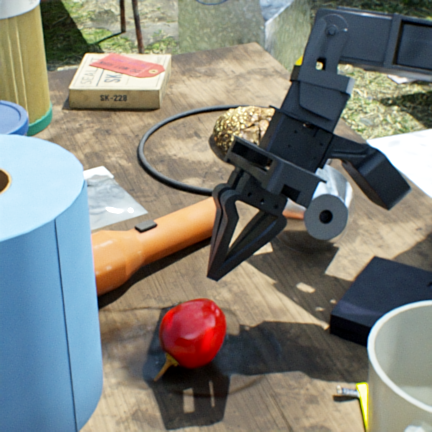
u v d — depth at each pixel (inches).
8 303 23.69
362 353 29.94
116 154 43.62
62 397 26.20
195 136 45.02
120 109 48.37
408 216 37.42
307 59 27.08
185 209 35.65
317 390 28.47
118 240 32.79
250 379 29.01
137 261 33.28
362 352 29.99
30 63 44.66
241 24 112.30
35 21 44.18
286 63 120.84
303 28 124.52
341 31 26.91
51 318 24.80
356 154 28.37
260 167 28.95
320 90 27.09
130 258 32.82
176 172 41.71
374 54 27.06
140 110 48.14
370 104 129.65
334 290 33.06
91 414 27.79
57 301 24.76
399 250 35.23
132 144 44.52
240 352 30.15
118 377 29.35
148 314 32.22
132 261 32.98
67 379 26.11
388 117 125.52
